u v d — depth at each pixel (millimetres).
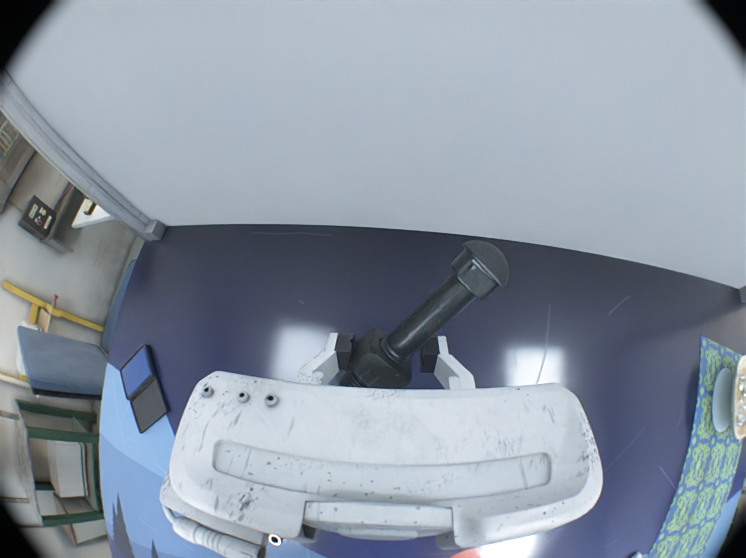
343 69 186
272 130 259
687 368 261
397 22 139
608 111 154
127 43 113
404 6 125
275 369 364
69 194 767
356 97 214
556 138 206
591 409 286
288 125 252
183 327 407
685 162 147
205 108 222
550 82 155
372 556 250
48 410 679
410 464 92
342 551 256
